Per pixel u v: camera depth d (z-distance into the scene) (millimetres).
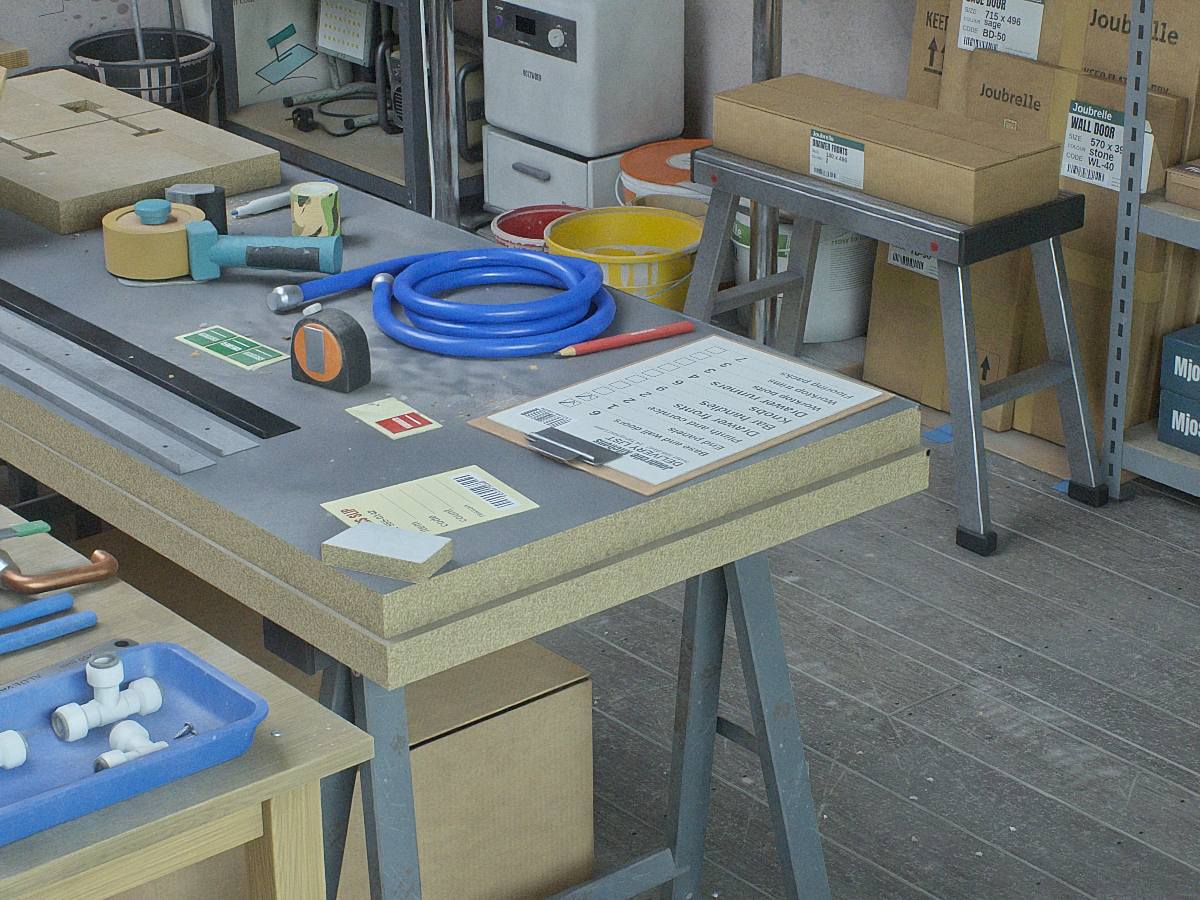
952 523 4144
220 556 2266
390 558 2114
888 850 3269
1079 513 4172
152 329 2644
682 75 5246
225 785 1979
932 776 3432
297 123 5786
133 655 2099
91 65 5673
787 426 2389
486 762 2833
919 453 2442
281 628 2248
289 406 2455
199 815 1957
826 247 4783
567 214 4745
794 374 2505
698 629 2616
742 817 3343
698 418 2408
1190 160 4171
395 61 5651
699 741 2706
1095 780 3420
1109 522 4140
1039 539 4086
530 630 2192
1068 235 4319
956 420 4019
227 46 5860
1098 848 3269
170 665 2106
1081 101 4260
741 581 2536
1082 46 4282
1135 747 3496
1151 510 4181
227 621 3018
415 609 2120
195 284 2764
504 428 2395
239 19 5961
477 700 2842
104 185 2951
